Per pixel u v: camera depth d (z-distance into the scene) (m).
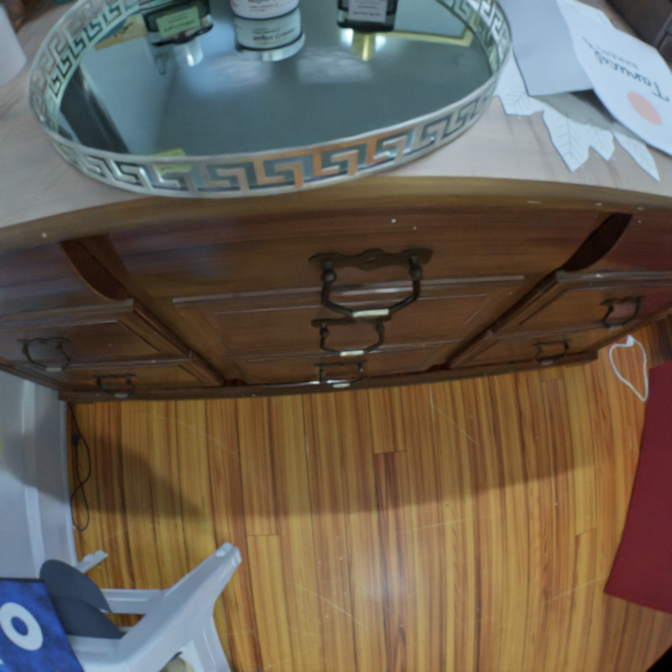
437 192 0.246
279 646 0.909
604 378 1.134
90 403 1.094
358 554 0.998
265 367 0.849
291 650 0.905
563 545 0.982
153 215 0.242
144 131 0.243
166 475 1.056
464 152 0.247
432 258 0.384
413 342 0.767
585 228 0.348
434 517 1.027
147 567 0.971
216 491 1.047
